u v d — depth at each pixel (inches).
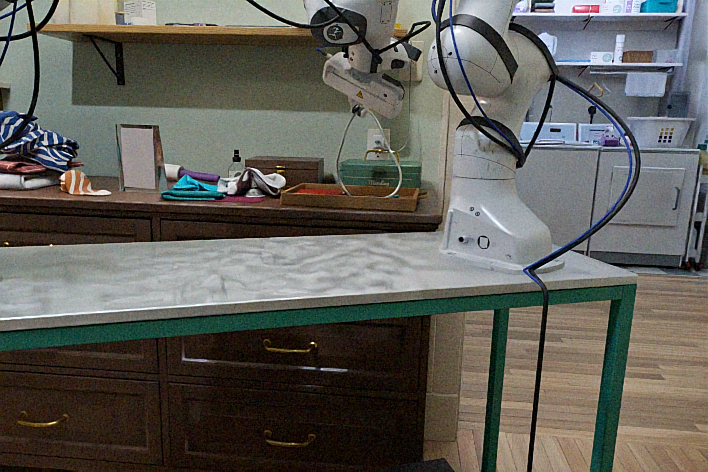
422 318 50.26
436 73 34.01
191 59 66.54
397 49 45.59
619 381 35.72
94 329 25.59
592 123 185.49
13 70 69.15
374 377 51.86
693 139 183.02
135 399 55.33
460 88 34.12
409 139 65.77
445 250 37.68
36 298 27.02
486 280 32.13
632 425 77.48
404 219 47.82
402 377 51.60
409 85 62.78
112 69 65.70
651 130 157.53
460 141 36.60
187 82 67.16
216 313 27.05
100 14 63.13
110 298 27.28
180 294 28.15
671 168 155.40
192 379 54.00
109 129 69.41
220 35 58.05
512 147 36.03
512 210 35.41
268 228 49.95
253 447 54.89
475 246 36.12
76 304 26.31
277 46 65.17
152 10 62.46
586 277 33.37
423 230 48.58
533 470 66.75
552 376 91.68
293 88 65.97
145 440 56.25
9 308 25.57
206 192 51.49
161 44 66.55
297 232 49.74
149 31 58.20
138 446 56.48
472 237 36.19
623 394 86.31
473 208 36.12
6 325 24.42
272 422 54.01
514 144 35.97
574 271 34.66
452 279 32.15
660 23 176.50
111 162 70.28
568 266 35.85
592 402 83.52
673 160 155.93
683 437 74.91
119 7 66.18
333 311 28.91
